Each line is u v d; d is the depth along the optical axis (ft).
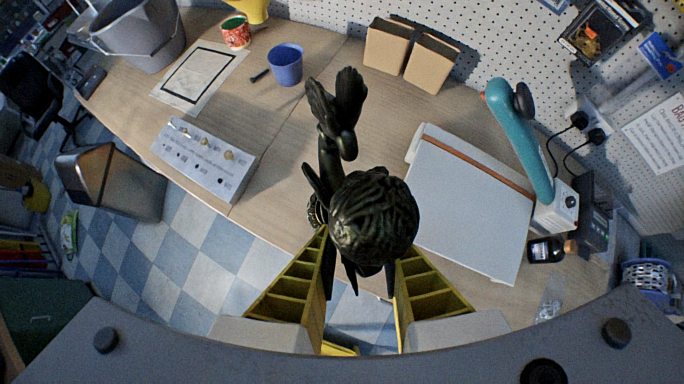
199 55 1.972
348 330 3.896
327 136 0.245
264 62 1.942
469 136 1.812
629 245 1.746
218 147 1.550
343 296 4.090
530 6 1.005
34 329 1.185
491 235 1.325
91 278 3.573
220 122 1.736
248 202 1.560
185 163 1.502
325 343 3.431
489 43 1.480
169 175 1.581
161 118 1.733
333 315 3.972
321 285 0.259
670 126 0.714
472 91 1.971
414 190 1.387
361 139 1.741
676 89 0.529
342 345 3.798
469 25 1.437
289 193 1.594
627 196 1.607
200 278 3.987
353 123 0.200
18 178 3.040
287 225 1.530
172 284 3.878
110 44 1.217
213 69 1.907
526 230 1.344
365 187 0.214
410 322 0.170
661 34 0.422
